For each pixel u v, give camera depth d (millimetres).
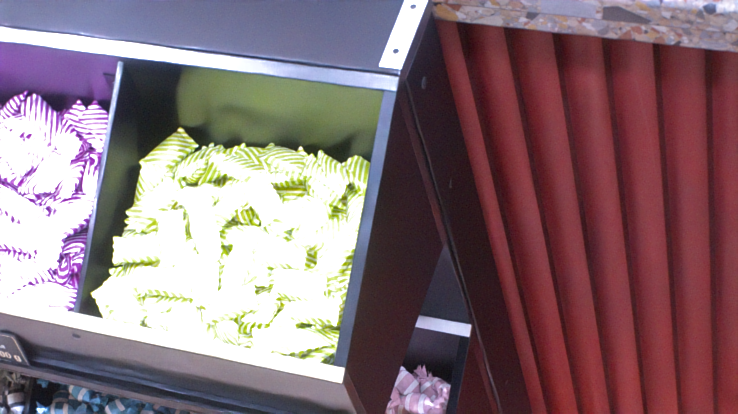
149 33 1105
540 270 1418
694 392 1524
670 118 1151
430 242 1163
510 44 1146
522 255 1403
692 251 1299
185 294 1105
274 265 1088
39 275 1155
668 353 1479
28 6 1151
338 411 1084
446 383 1383
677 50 1076
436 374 1411
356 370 1058
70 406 1476
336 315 1057
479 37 1140
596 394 1606
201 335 1097
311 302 1064
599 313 1463
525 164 1277
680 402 1569
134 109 1144
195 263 1112
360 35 1055
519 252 1402
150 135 1175
